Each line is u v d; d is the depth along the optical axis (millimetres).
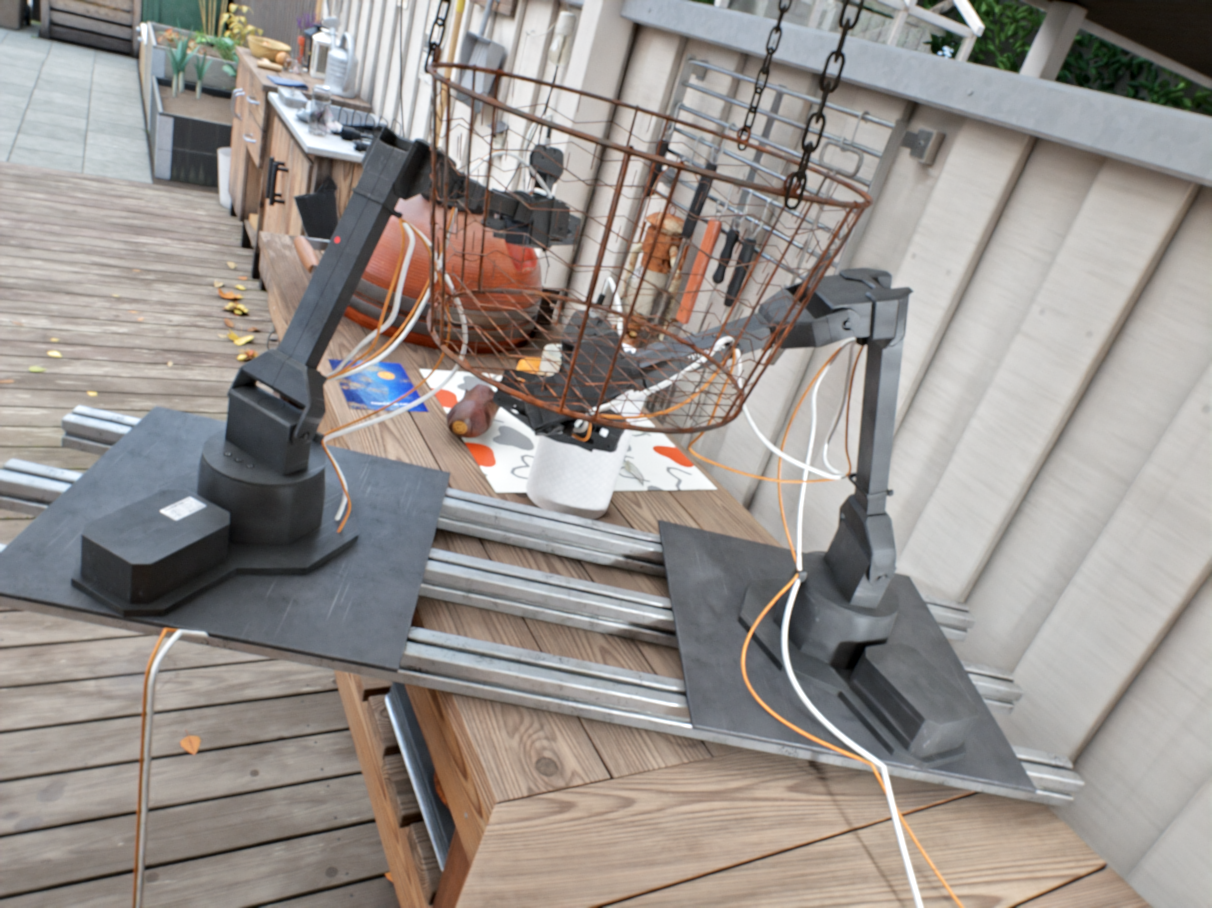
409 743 1207
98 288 3545
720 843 771
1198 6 3523
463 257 643
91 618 791
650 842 752
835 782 880
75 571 773
